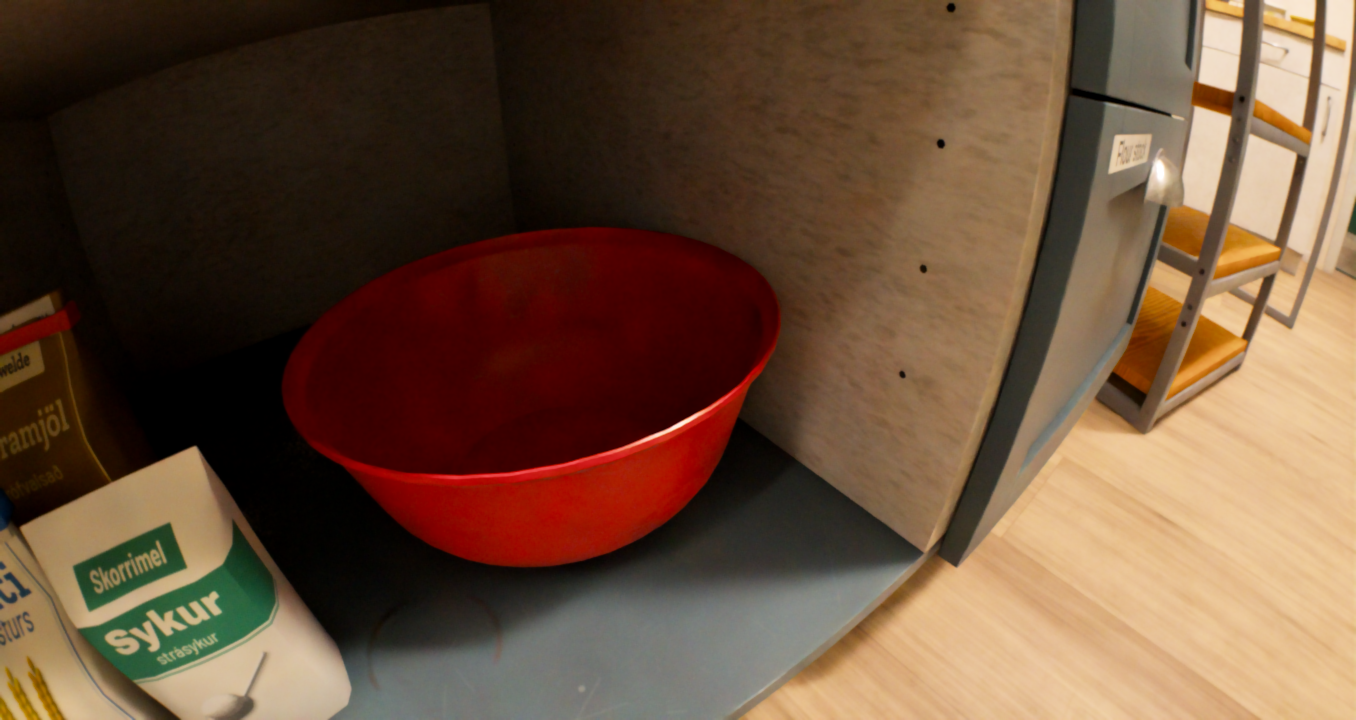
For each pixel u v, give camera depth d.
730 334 0.369
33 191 0.311
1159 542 0.429
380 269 0.678
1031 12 0.161
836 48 0.249
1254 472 0.475
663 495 0.261
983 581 0.439
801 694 0.371
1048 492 0.523
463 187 0.698
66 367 0.198
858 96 0.250
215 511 0.172
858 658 0.393
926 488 0.296
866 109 0.250
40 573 0.139
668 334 0.435
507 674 0.258
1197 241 0.539
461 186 0.696
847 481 0.355
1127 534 0.449
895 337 0.285
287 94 0.515
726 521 0.350
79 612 0.126
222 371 0.551
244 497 0.369
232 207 0.529
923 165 0.235
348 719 0.225
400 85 0.591
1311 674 0.229
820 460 0.373
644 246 0.430
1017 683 0.345
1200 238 0.553
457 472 0.387
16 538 0.129
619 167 0.473
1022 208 0.200
